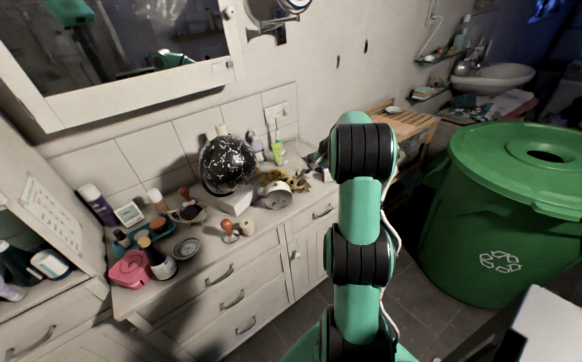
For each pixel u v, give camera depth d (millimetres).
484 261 1114
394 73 1579
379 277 329
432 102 2088
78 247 661
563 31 3096
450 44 1798
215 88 958
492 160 998
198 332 955
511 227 948
